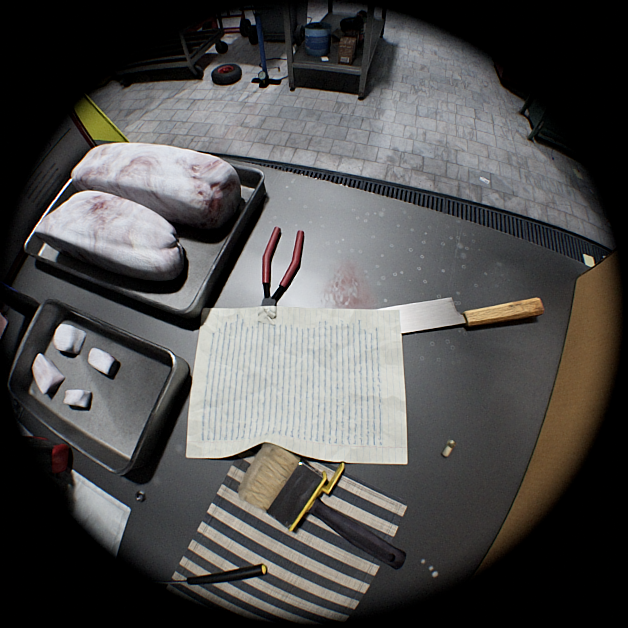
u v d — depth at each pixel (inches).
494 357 14.99
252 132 70.46
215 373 15.00
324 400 14.39
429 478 12.92
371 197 19.16
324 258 17.46
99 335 15.80
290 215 18.72
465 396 14.29
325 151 67.03
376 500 12.57
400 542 11.90
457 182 62.95
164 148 16.20
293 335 15.68
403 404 14.14
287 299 16.51
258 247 17.85
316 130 70.11
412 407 14.18
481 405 14.09
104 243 14.40
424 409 14.13
